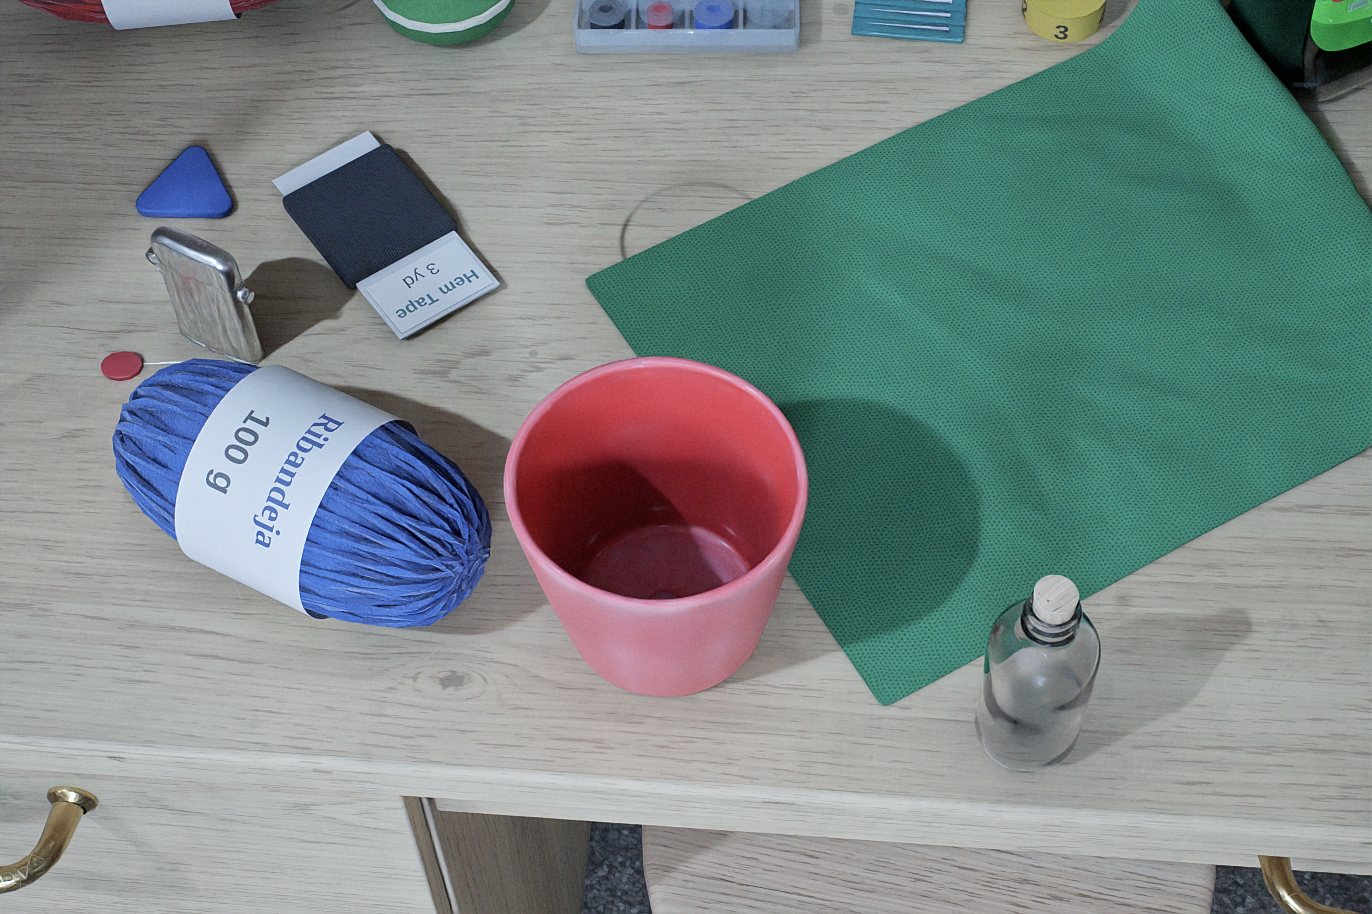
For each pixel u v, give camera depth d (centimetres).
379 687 85.0
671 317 94.4
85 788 90.6
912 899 110.8
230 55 103.9
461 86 102.5
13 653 86.2
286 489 80.8
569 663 85.4
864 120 100.7
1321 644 85.1
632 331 94.1
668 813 83.9
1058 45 103.1
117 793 90.7
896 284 95.1
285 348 94.2
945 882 111.3
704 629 77.8
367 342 94.3
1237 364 92.4
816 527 88.4
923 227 97.0
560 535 84.3
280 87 102.7
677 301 94.9
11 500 90.2
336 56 103.7
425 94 102.2
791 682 84.7
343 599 82.1
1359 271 93.9
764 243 96.6
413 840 92.2
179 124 101.5
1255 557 87.3
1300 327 93.2
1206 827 81.2
